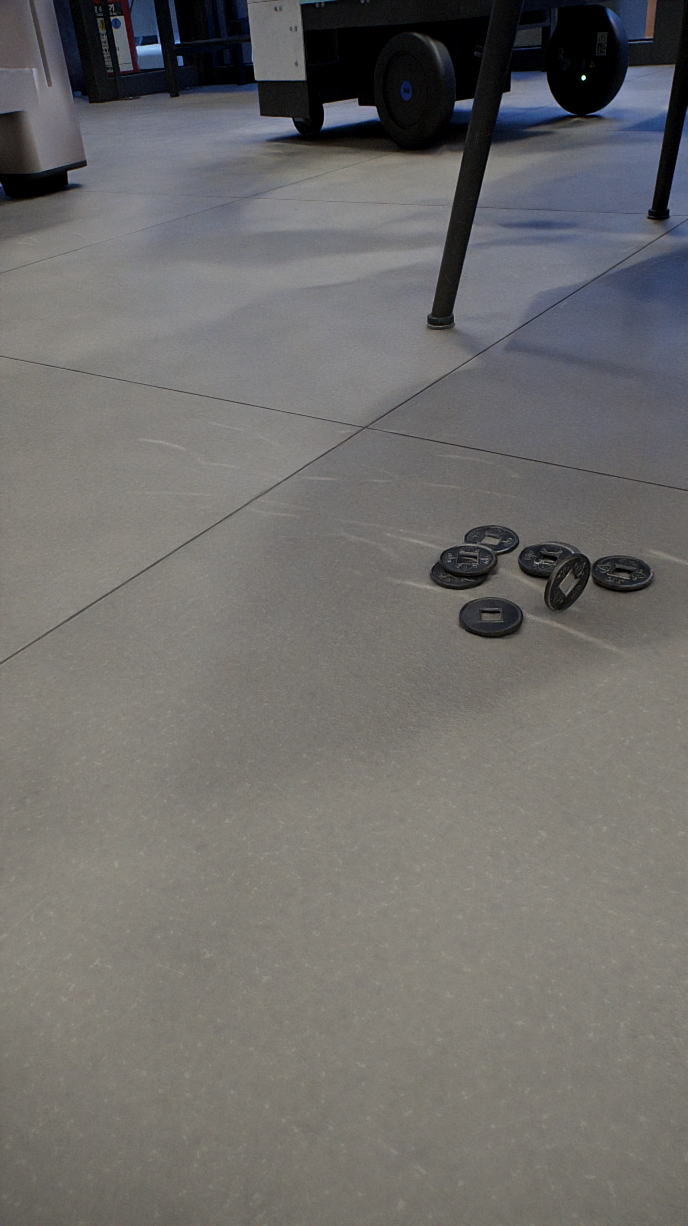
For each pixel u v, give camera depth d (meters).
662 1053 0.236
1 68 1.443
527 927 0.271
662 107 1.851
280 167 1.597
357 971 0.264
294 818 0.315
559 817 0.306
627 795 0.311
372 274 0.927
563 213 1.092
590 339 0.705
